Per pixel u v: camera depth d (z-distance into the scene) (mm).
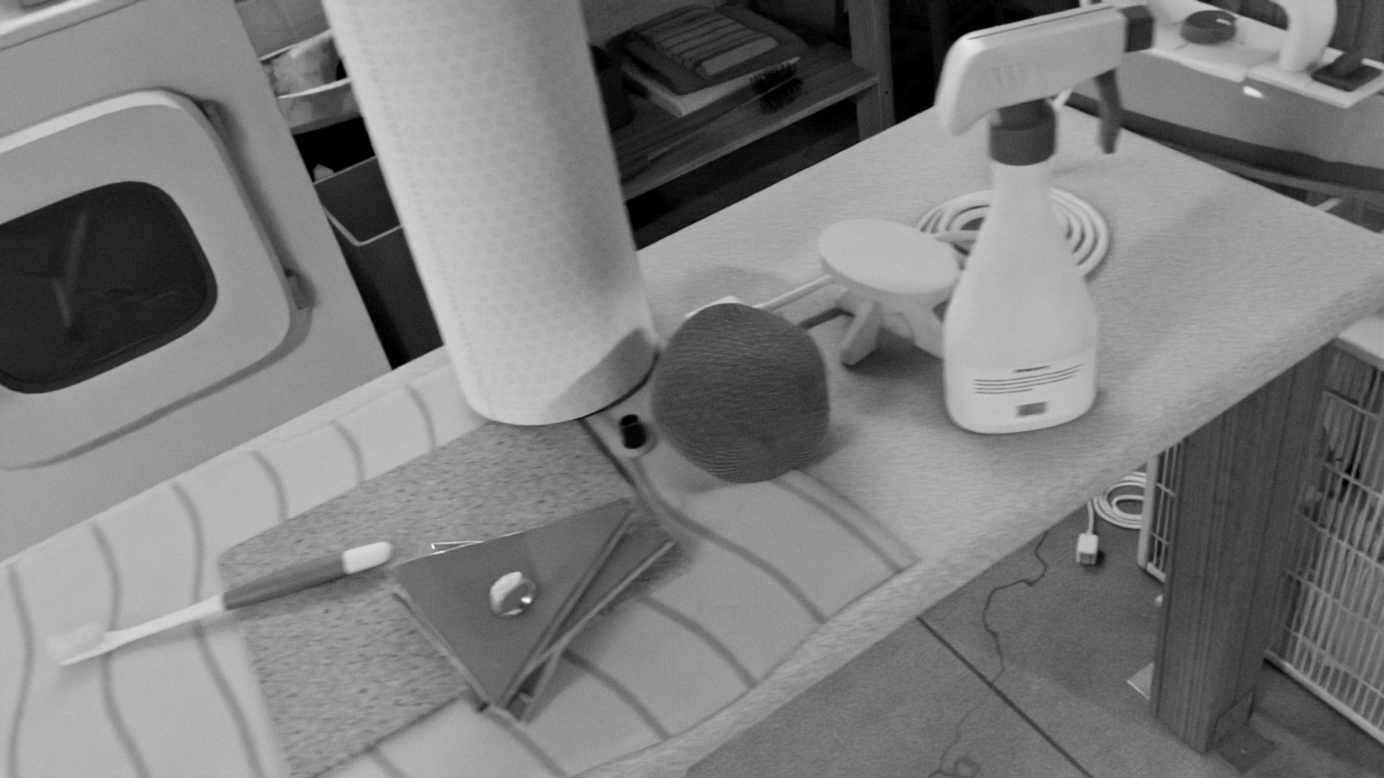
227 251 1703
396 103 601
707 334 652
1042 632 1650
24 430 1669
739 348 636
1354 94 774
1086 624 1648
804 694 1635
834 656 582
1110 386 678
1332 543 1372
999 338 619
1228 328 699
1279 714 1499
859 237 731
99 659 642
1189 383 670
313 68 2425
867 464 662
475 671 552
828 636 579
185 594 670
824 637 579
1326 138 791
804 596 596
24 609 681
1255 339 688
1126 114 900
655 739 546
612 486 675
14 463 1684
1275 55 831
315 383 1923
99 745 597
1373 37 900
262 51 2428
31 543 1792
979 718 1563
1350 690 1475
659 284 830
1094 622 1648
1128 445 645
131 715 609
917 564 602
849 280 703
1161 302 727
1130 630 1629
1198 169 830
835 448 676
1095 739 1514
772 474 643
